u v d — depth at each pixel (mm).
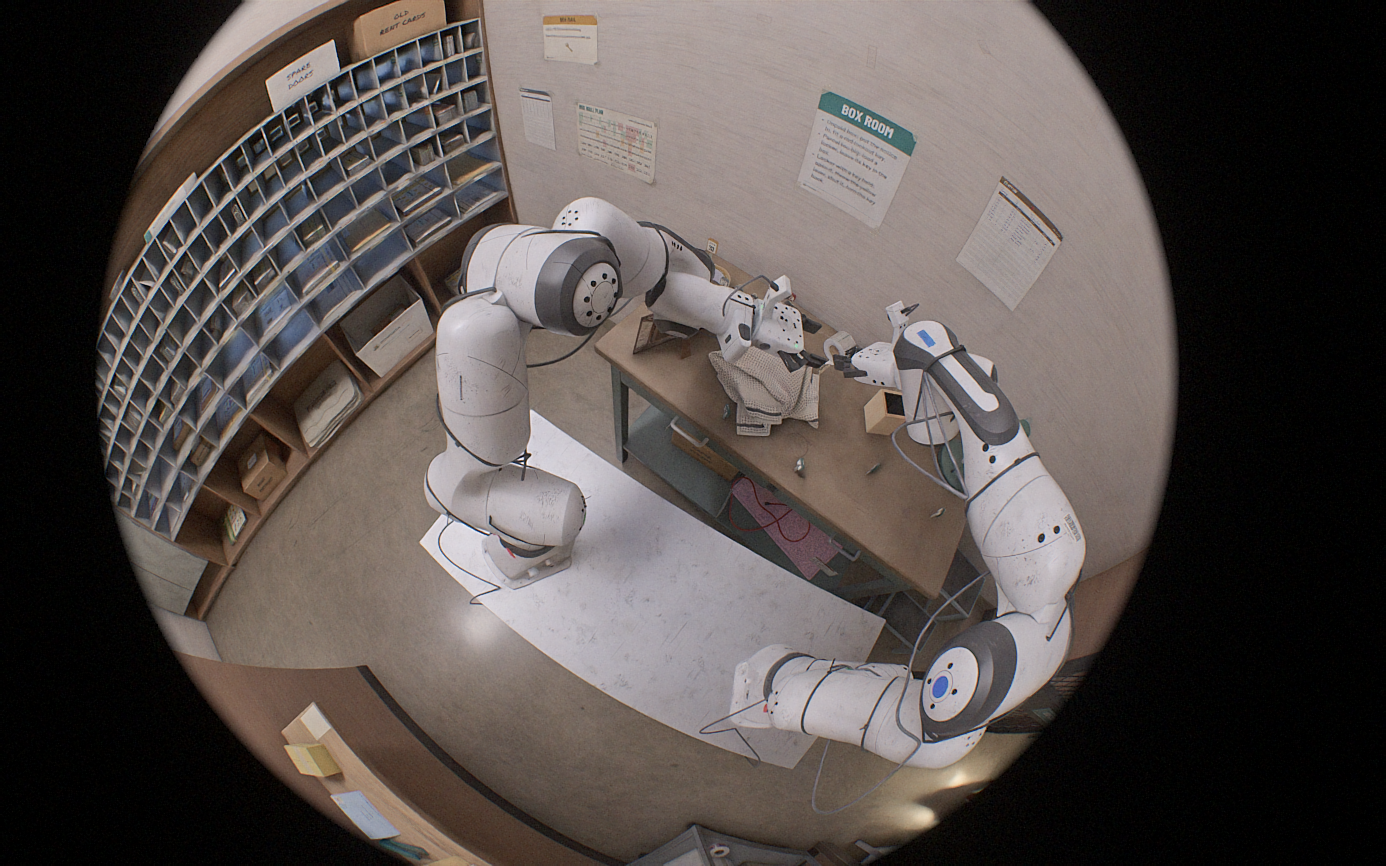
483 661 1280
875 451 912
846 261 969
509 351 401
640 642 703
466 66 1318
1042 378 625
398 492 1676
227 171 603
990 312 694
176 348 683
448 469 471
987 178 505
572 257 369
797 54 634
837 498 848
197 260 653
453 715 1094
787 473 886
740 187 1052
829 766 920
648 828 776
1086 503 546
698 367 1040
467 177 1659
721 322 673
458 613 1393
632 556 809
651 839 721
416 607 1377
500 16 1014
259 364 1245
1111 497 420
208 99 358
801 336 700
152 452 560
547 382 2044
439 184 1650
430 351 2133
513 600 740
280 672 566
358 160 1143
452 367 380
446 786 697
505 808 756
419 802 485
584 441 1877
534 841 579
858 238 893
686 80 885
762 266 1207
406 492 1681
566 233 413
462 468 448
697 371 1033
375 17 696
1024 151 378
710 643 700
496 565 732
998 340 710
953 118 479
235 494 1214
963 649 154
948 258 718
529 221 2013
